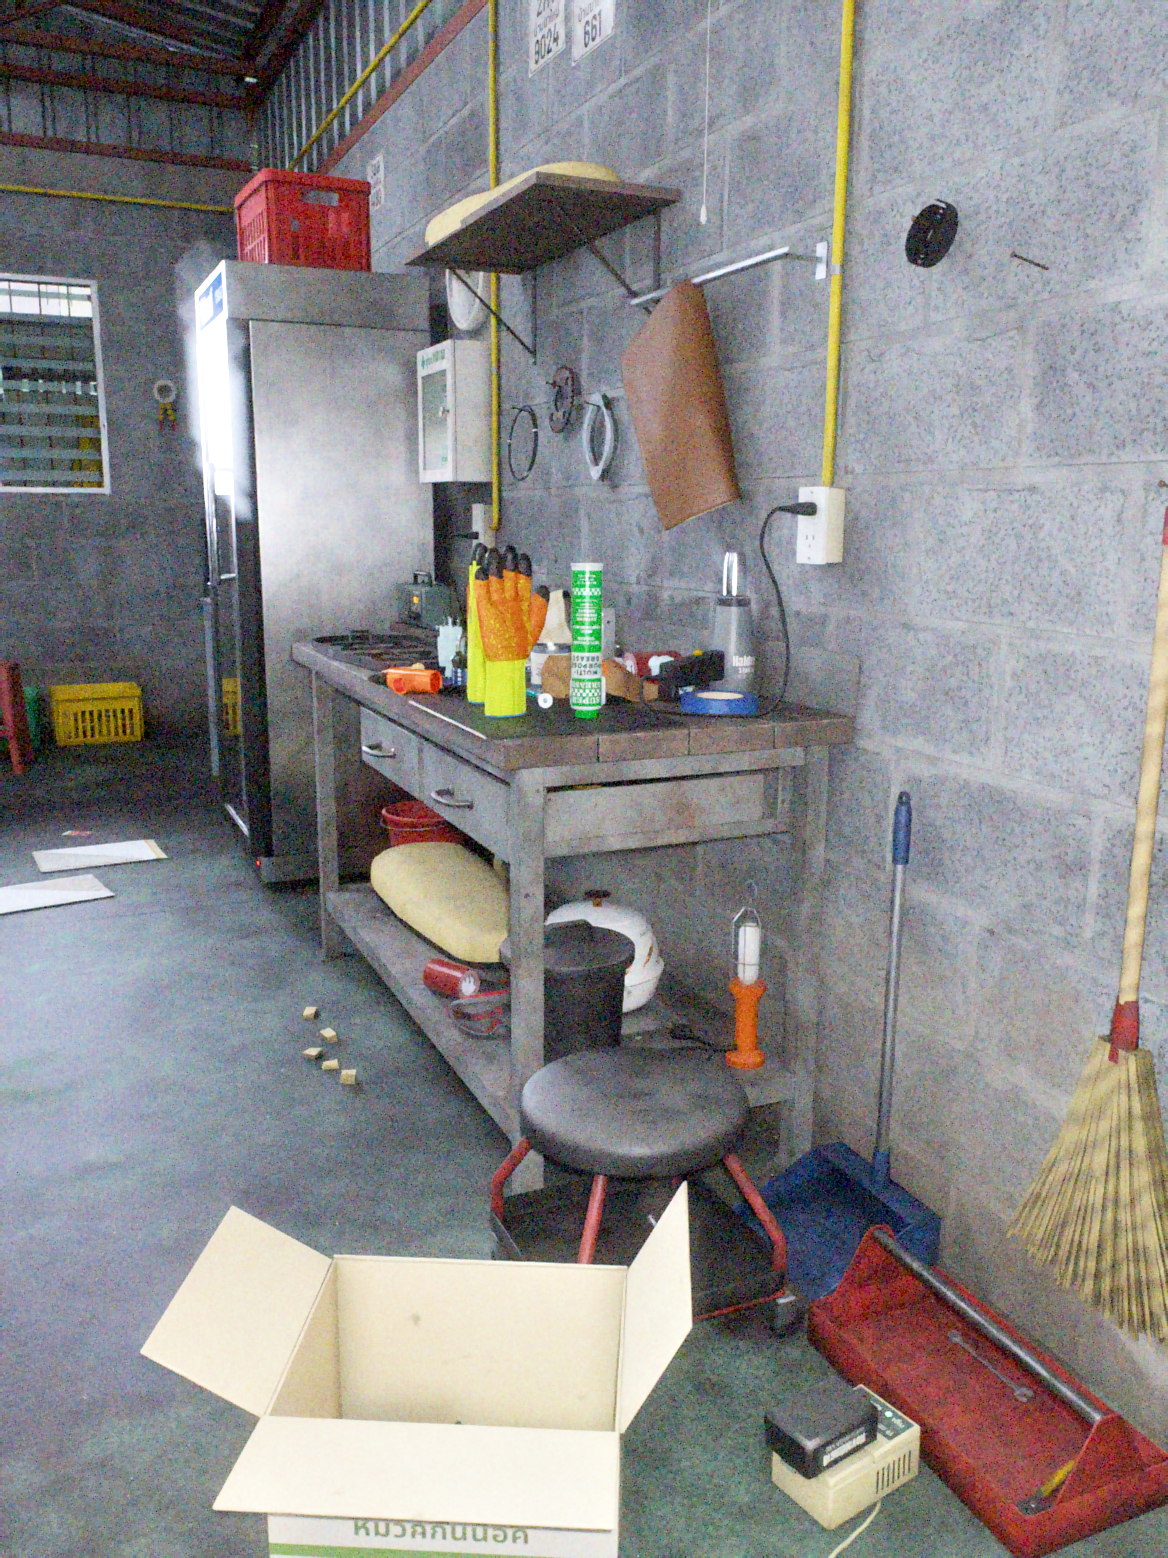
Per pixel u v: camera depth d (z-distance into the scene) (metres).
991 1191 1.812
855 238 1.928
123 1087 2.493
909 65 1.786
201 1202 2.080
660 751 1.878
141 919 3.520
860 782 2.022
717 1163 2.219
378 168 4.221
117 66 5.978
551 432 3.061
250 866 4.055
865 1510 1.446
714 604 2.407
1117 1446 1.401
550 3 2.871
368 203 3.629
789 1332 1.745
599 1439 1.222
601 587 1.941
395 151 4.038
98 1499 1.453
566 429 2.977
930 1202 1.944
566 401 2.900
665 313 2.260
